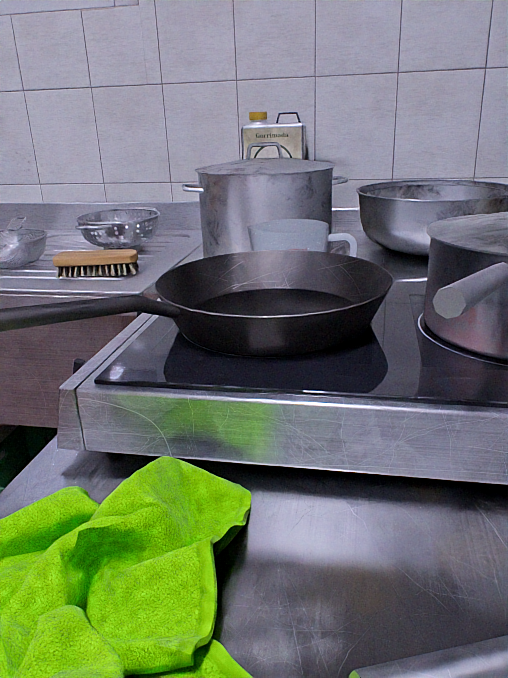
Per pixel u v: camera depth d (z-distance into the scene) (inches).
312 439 18.97
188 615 13.71
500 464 18.01
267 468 20.66
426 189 54.70
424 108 54.94
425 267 45.45
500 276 16.29
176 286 26.13
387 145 56.83
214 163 60.75
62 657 11.14
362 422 18.37
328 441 18.89
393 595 15.10
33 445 68.28
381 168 57.75
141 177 62.84
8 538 15.85
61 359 46.59
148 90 59.18
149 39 57.28
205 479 18.35
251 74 56.71
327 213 44.83
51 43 59.24
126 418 20.10
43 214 65.95
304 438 19.02
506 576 15.57
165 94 59.01
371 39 53.58
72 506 16.18
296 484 19.72
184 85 58.32
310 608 14.80
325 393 18.68
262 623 14.42
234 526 16.36
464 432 17.82
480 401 17.77
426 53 53.16
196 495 17.98
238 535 17.45
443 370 19.85
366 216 48.62
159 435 20.11
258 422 19.12
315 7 53.52
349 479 19.88
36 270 49.85
